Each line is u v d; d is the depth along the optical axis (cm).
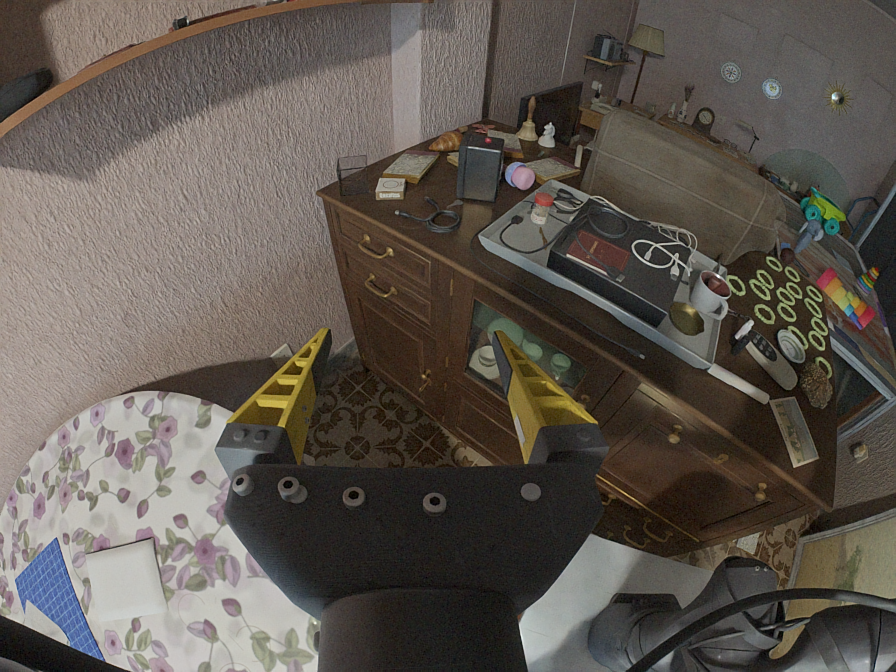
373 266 96.7
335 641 5.5
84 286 55.6
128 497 51.4
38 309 46.2
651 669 33.5
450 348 97.3
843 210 184.1
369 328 126.1
